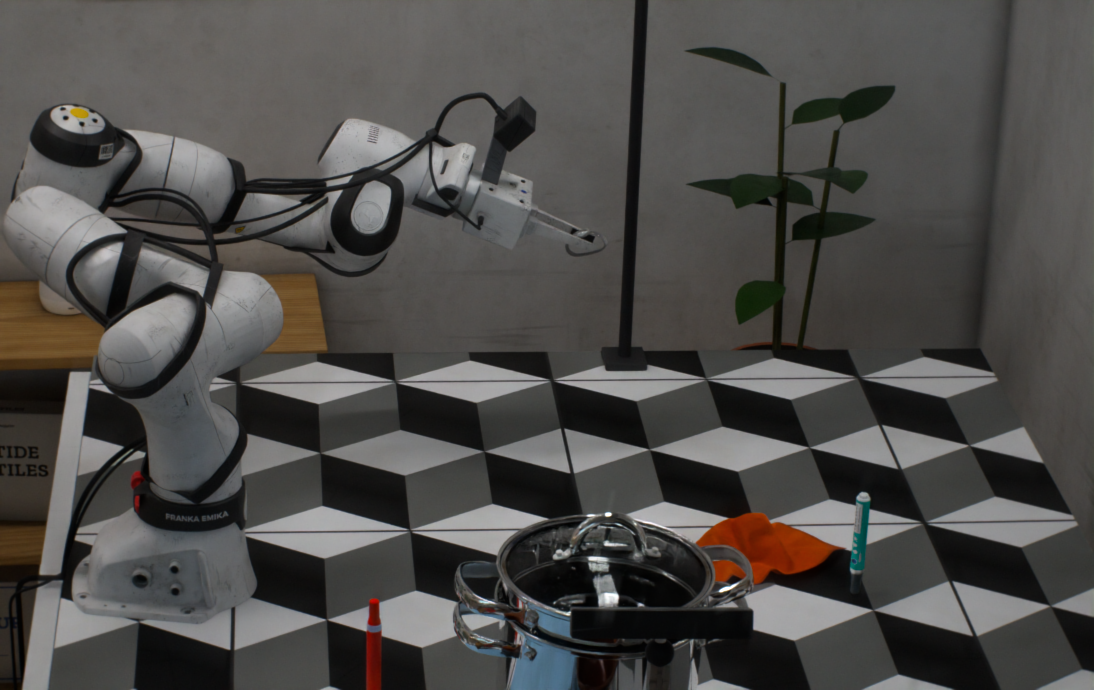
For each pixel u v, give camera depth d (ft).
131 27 14.398
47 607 10.763
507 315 15.404
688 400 12.652
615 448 12.179
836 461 12.125
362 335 15.333
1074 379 14.194
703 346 15.653
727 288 15.520
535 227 11.674
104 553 10.712
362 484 11.790
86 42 14.398
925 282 15.676
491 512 11.593
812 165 15.271
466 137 14.921
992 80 15.201
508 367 12.921
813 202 15.367
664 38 14.835
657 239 15.333
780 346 14.652
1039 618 10.898
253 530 11.382
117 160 11.162
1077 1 13.937
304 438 12.175
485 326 15.414
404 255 15.164
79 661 10.381
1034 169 14.733
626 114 14.992
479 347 15.463
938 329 15.816
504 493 11.755
